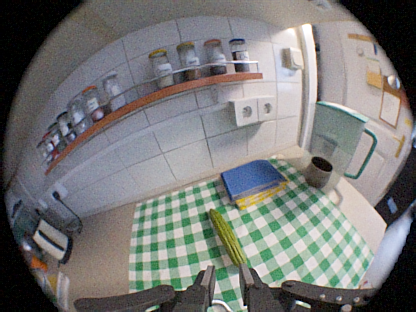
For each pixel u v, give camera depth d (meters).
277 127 0.429
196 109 0.317
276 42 0.222
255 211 0.303
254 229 0.263
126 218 0.362
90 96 0.186
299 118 0.442
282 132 0.451
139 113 0.274
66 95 0.138
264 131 0.424
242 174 0.386
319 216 0.223
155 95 0.204
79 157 0.259
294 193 0.309
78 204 0.347
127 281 0.175
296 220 0.243
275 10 0.096
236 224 0.286
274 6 0.080
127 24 0.093
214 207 0.345
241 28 0.188
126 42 0.144
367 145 0.380
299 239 0.203
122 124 0.272
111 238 0.291
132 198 0.421
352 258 0.087
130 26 0.105
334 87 0.511
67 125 0.162
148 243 0.276
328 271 0.107
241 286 0.059
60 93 0.119
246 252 0.222
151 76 0.228
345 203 0.206
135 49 0.167
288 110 0.394
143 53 0.183
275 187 0.332
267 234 0.242
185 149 0.379
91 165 0.293
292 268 0.157
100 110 0.193
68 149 0.175
